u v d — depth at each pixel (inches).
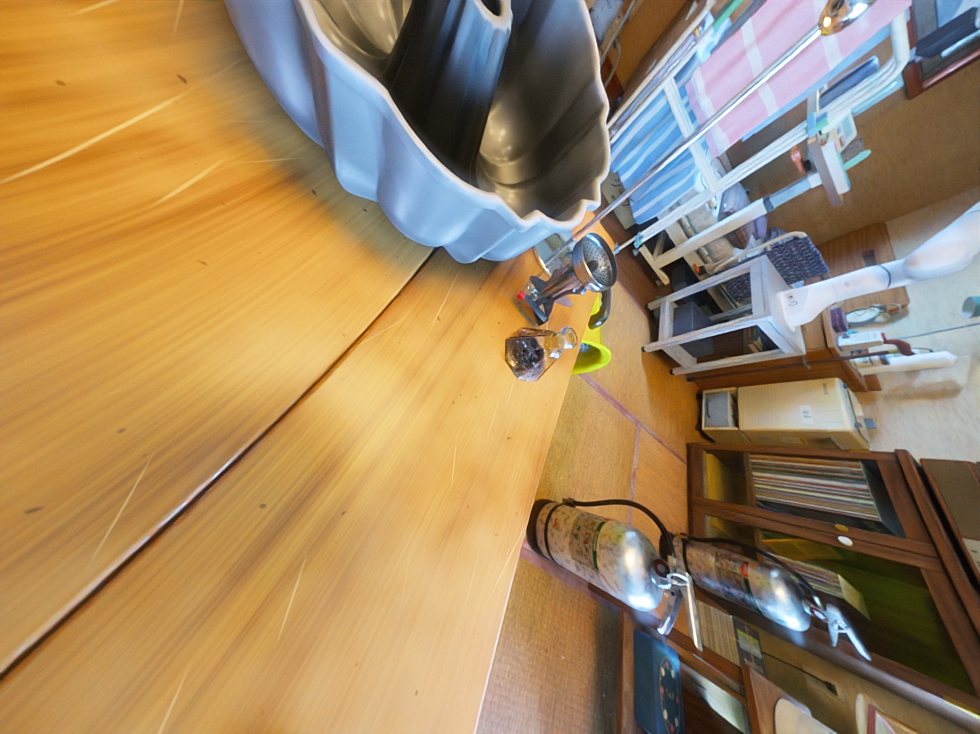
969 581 45.23
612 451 57.70
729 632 54.97
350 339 7.40
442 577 7.52
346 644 6.30
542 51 10.78
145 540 5.28
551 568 42.64
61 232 5.58
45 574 4.86
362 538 6.69
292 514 6.13
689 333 66.23
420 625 7.08
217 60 7.40
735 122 50.21
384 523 6.98
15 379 5.04
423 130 8.50
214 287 6.28
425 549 7.40
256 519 5.87
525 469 9.78
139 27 6.84
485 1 8.00
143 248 5.95
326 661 6.12
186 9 7.35
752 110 48.96
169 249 6.11
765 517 58.45
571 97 10.68
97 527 5.09
